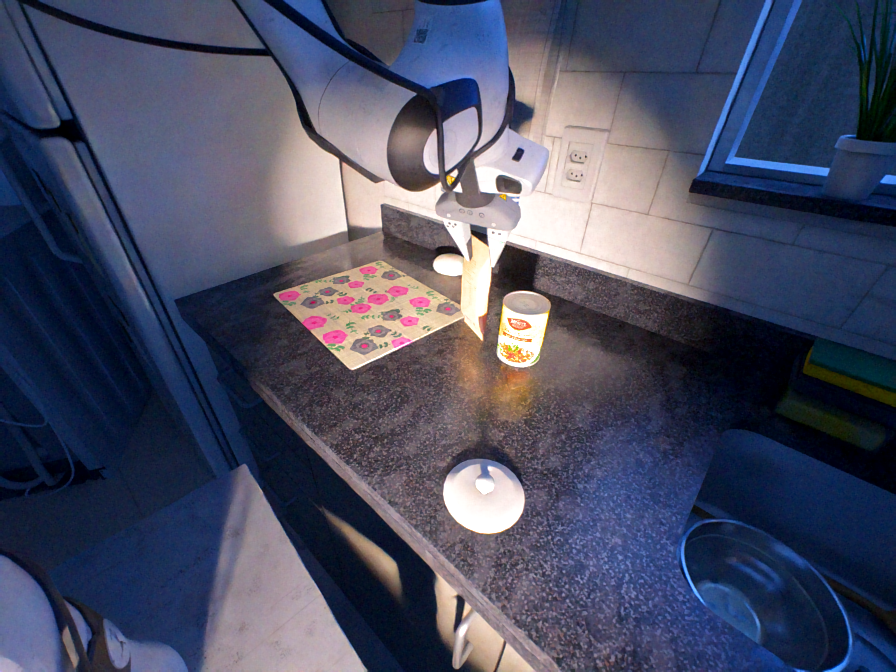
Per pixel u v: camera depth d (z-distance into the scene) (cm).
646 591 36.7
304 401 56.8
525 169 42.5
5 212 134.0
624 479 46.6
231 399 97.7
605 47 60.4
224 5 78.0
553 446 50.5
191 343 100.6
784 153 136.2
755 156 141.6
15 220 127.4
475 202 48.8
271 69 88.6
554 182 73.6
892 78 42.6
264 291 84.2
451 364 64.2
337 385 59.7
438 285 87.2
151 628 38.1
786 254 56.2
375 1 85.1
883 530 50.0
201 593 40.7
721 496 62.7
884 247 49.4
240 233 98.4
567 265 78.6
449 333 71.6
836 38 118.2
